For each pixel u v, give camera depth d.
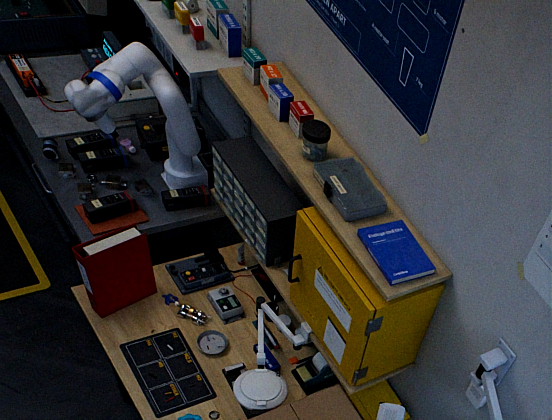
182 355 2.149
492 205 1.426
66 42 2.526
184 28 1.966
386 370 1.948
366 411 2.121
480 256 1.535
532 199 1.319
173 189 2.332
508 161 1.330
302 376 2.178
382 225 1.645
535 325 1.476
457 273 1.641
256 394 1.928
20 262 3.002
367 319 1.614
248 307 2.333
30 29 2.423
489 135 1.344
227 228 2.972
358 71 1.628
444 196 1.553
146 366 2.089
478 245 1.524
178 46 1.920
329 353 1.918
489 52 1.250
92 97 1.841
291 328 2.340
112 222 2.172
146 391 2.044
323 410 1.926
